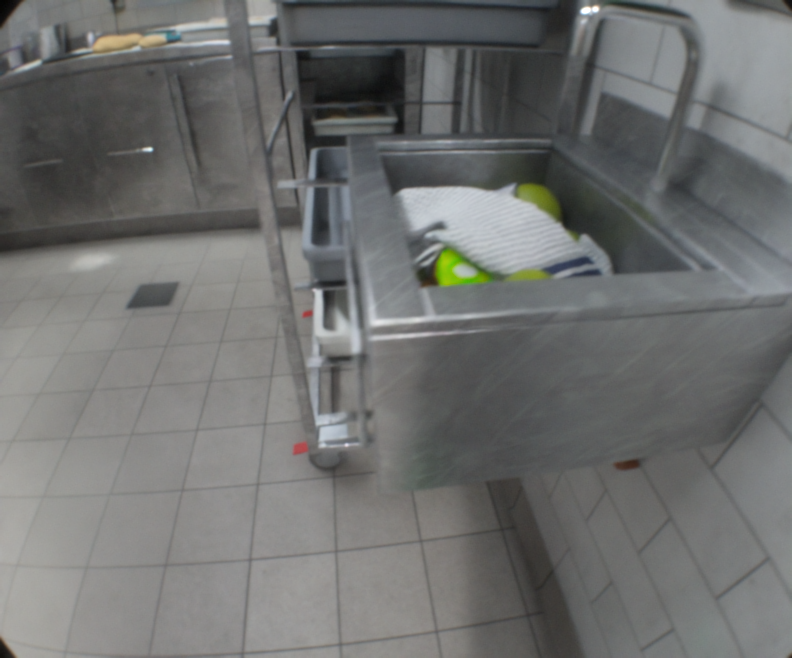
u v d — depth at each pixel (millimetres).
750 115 346
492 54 961
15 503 1014
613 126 539
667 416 360
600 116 564
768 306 292
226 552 965
